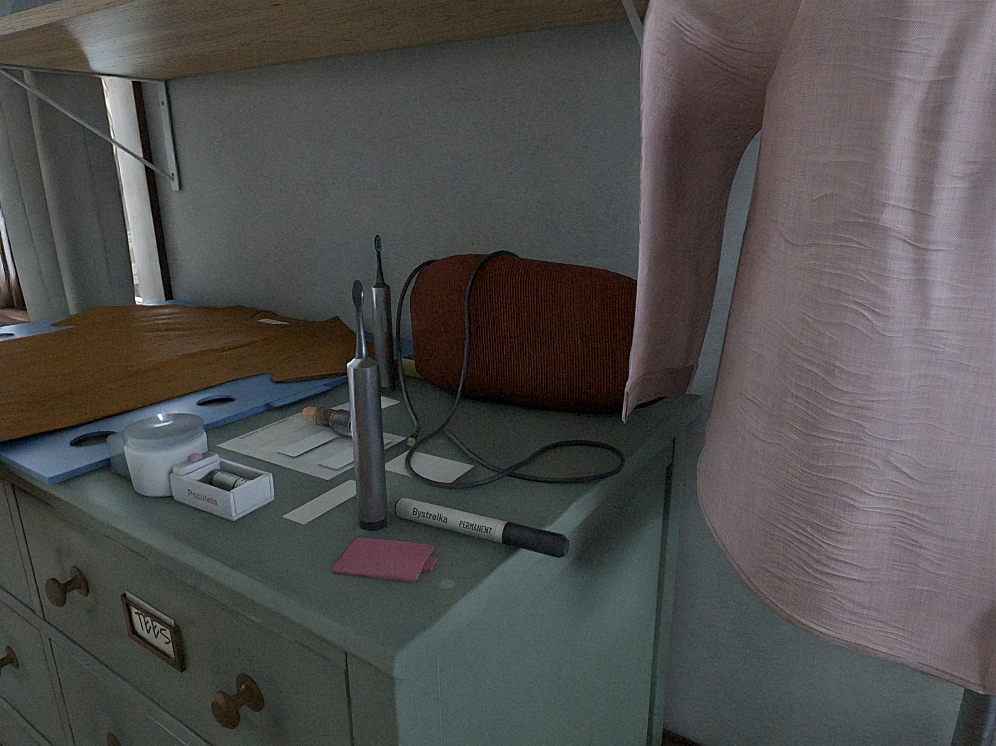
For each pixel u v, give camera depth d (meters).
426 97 0.953
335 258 1.135
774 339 0.427
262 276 1.256
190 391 0.794
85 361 0.916
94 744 0.748
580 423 0.716
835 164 0.368
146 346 0.983
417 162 0.990
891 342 0.376
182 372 0.857
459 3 0.688
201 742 0.583
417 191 1.003
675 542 0.856
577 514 0.554
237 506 0.522
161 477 0.553
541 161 0.877
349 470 0.608
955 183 0.347
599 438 0.676
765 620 0.861
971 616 0.404
